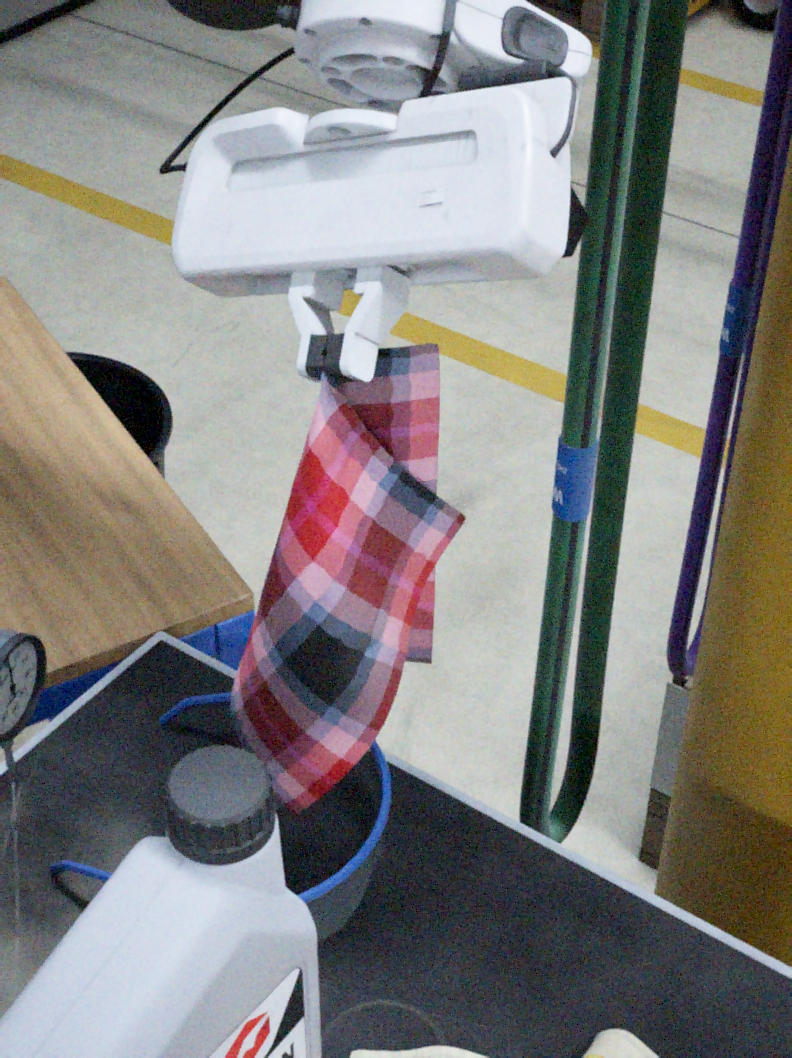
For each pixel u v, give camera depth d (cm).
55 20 420.7
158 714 99.9
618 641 249.7
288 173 75.1
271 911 63.4
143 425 255.1
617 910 89.3
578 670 128.4
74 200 350.1
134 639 106.6
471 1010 84.4
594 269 98.9
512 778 228.6
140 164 362.8
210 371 302.6
